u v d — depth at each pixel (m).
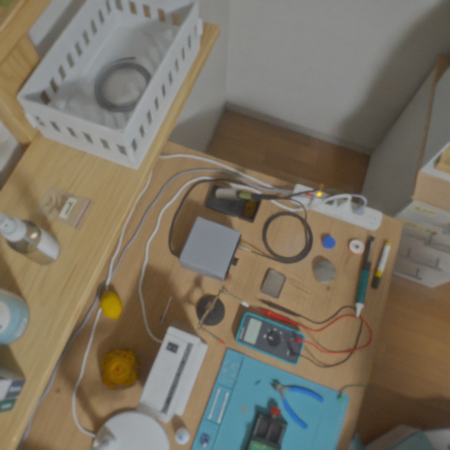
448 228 1.125
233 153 1.932
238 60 1.688
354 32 1.351
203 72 1.419
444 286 1.704
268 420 0.817
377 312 0.930
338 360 0.889
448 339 1.620
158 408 0.689
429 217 1.150
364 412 1.514
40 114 0.494
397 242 0.996
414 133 1.308
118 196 0.528
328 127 1.868
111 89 0.589
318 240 0.994
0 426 0.422
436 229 1.196
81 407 0.843
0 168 0.571
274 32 1.483
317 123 1.871
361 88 1.574
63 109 0.574
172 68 0.539
